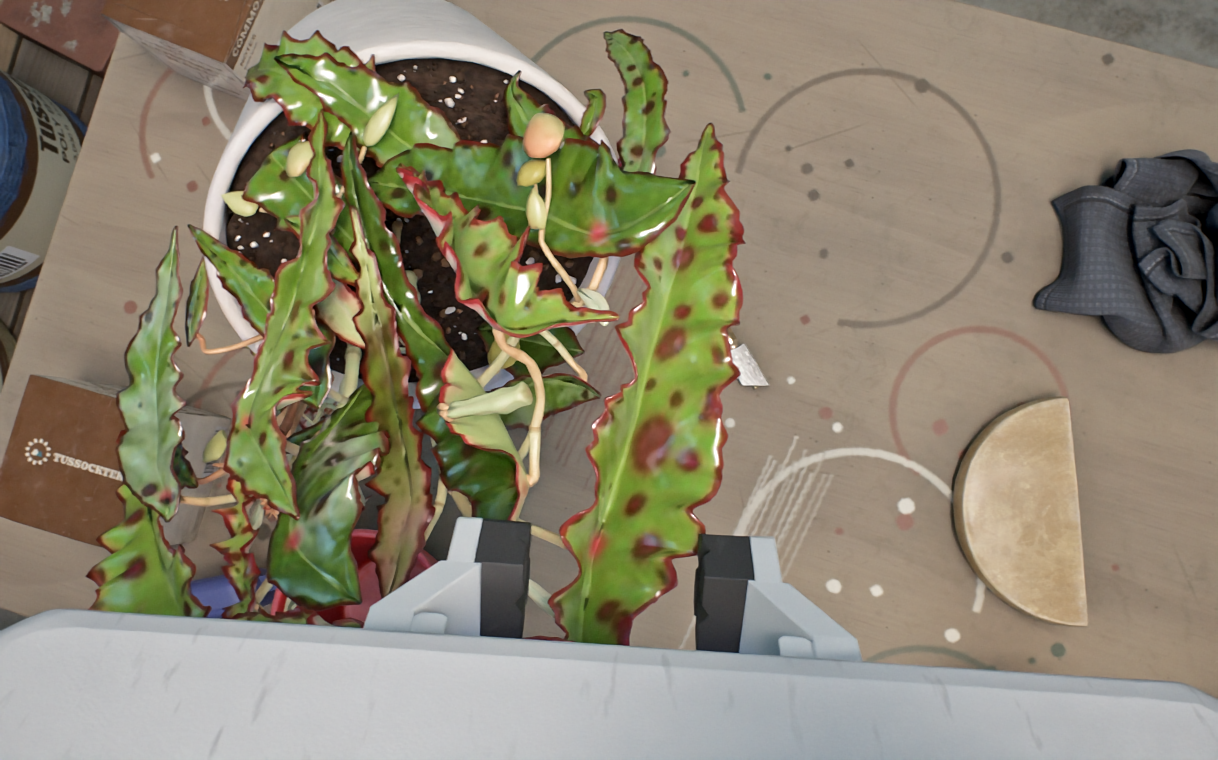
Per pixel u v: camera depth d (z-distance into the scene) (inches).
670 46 31.36
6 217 49.95
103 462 27.13
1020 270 30.28
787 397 30.44
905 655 29.74
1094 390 29.92
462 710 7.00
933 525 29.94
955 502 29.37
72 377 31.81
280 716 6.89
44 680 7.06
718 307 10.62
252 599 11.59
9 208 49.78
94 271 31.99
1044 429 28.85
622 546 9.99
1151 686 7.48
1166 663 29.30
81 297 31.96
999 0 60.04
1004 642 29.60
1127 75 30.47
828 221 30.72
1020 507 28.70
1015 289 30.25
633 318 10.52
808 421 30.36
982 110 30.66
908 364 30.28
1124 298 28.33
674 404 10.27
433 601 8.45
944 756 6.85
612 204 10.76
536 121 11.01
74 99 58.05
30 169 50.32
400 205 12.44
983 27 30.82
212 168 31.98
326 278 12.10
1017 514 28.69
